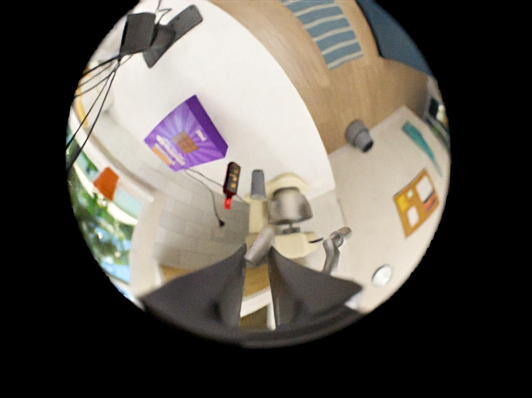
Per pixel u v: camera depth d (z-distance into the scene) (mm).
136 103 193
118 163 202
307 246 260
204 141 266
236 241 519
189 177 506
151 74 149
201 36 119
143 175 298
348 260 276
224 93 230
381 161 923
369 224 690
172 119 211
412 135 478
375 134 1135
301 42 604
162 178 376
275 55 734
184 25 80
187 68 170
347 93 909
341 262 295
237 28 118
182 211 388
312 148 359
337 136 1397
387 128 960
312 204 670
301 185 473
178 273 164
